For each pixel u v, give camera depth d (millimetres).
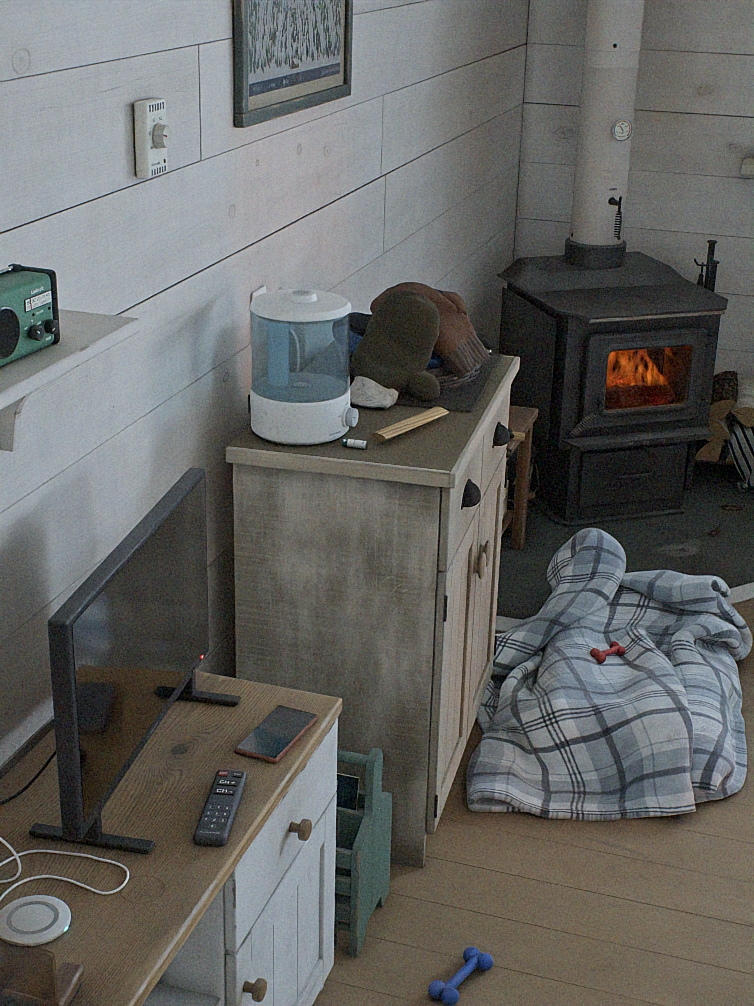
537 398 4501
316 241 3212
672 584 3689
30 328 1852
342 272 3413
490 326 5018
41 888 1927
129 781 2164
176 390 2616
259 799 2129
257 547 2778
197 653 2366
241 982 2120
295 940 2380
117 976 1773
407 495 2660
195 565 2306
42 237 2100
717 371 5135
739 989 2650
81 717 1888
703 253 5001
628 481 4559
